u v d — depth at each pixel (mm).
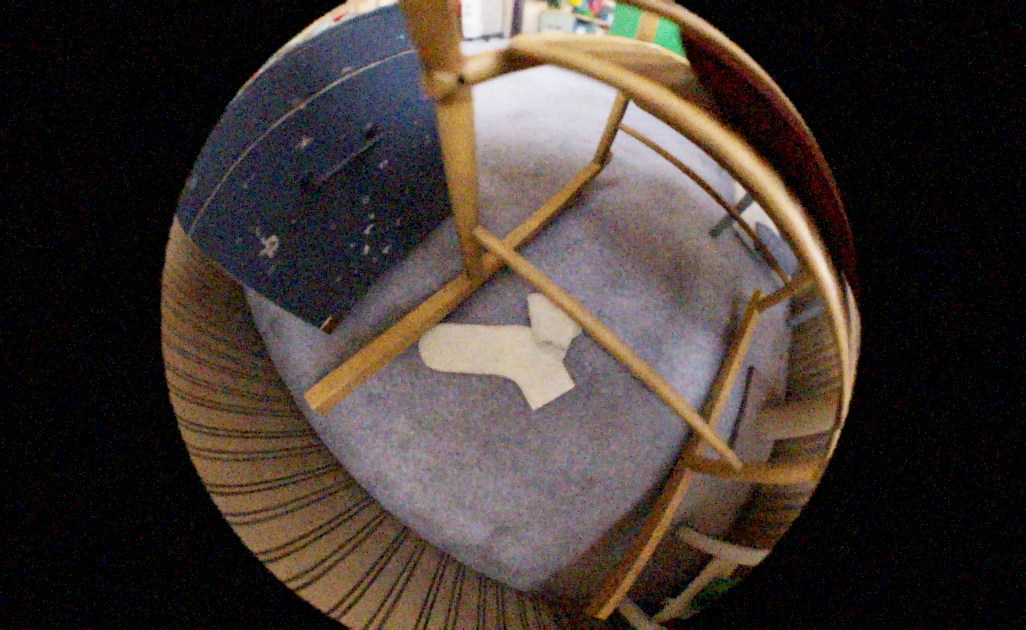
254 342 348
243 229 147
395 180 319
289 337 400
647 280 496
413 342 380
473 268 383
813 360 327
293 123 128
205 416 101
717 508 317
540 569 288
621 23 651
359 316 429
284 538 94
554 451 373
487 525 321
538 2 965
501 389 404
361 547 185
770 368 443
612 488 351
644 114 842
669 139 770
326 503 215
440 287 459
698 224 583
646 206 579
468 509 330
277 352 386
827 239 75
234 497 68
